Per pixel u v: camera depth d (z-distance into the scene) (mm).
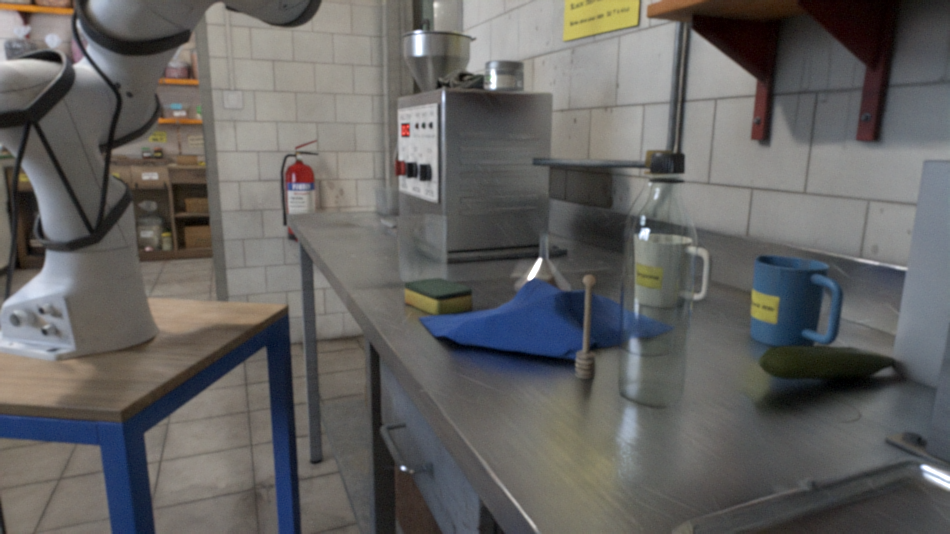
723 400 579
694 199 1120
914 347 628
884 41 767
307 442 2236
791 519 390
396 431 896
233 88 2928
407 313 854
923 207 617
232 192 3031
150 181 5255
